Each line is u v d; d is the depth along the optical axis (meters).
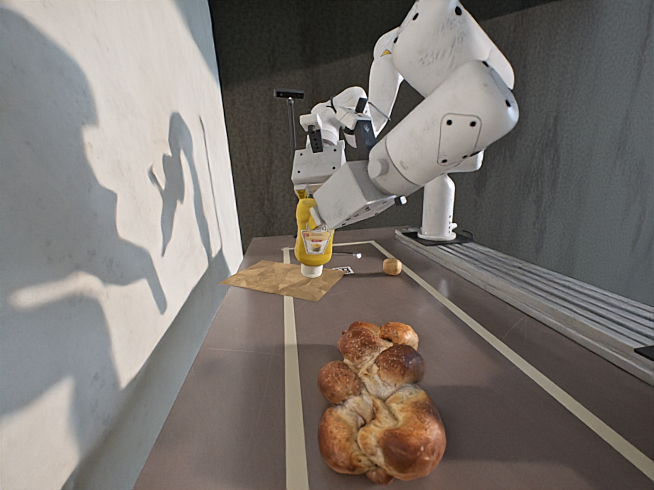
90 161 0.371
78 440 0.301
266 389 0.356
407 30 0.253
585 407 0.308
